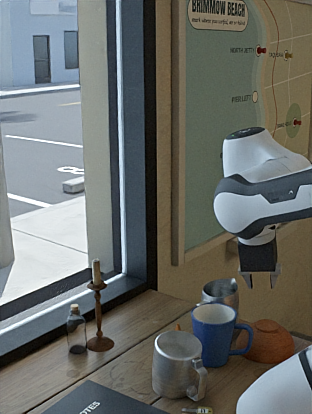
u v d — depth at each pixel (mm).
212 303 1049
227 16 1404
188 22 1275
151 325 1173
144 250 1318
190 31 1288
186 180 1386
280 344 1023
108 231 1450
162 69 1248
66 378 981
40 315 1167
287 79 1750
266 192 725
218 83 1425
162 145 1299
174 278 1444
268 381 620
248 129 896
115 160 1310
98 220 1465
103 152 1393
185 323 1180
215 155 1475
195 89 1347
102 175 1415
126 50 1208
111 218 1431
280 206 712
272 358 1015
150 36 1185
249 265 972
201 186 1446
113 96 1266
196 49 1320
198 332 992
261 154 852
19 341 1060
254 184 749
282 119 1768
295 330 2264
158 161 1298
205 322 1053
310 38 1846
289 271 2079
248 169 821
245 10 1471
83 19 1330
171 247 1406
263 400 598
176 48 1248
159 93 1255
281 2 1632
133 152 1267
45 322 1137
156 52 1220
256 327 1051
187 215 1418
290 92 1784
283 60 1705
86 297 1253
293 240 2054
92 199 1461
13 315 1259
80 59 1369
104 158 1396
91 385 940
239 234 799
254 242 941
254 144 856
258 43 1559
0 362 1009
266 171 800
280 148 848
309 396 581
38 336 1081
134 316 1214
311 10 1818
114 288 1299
